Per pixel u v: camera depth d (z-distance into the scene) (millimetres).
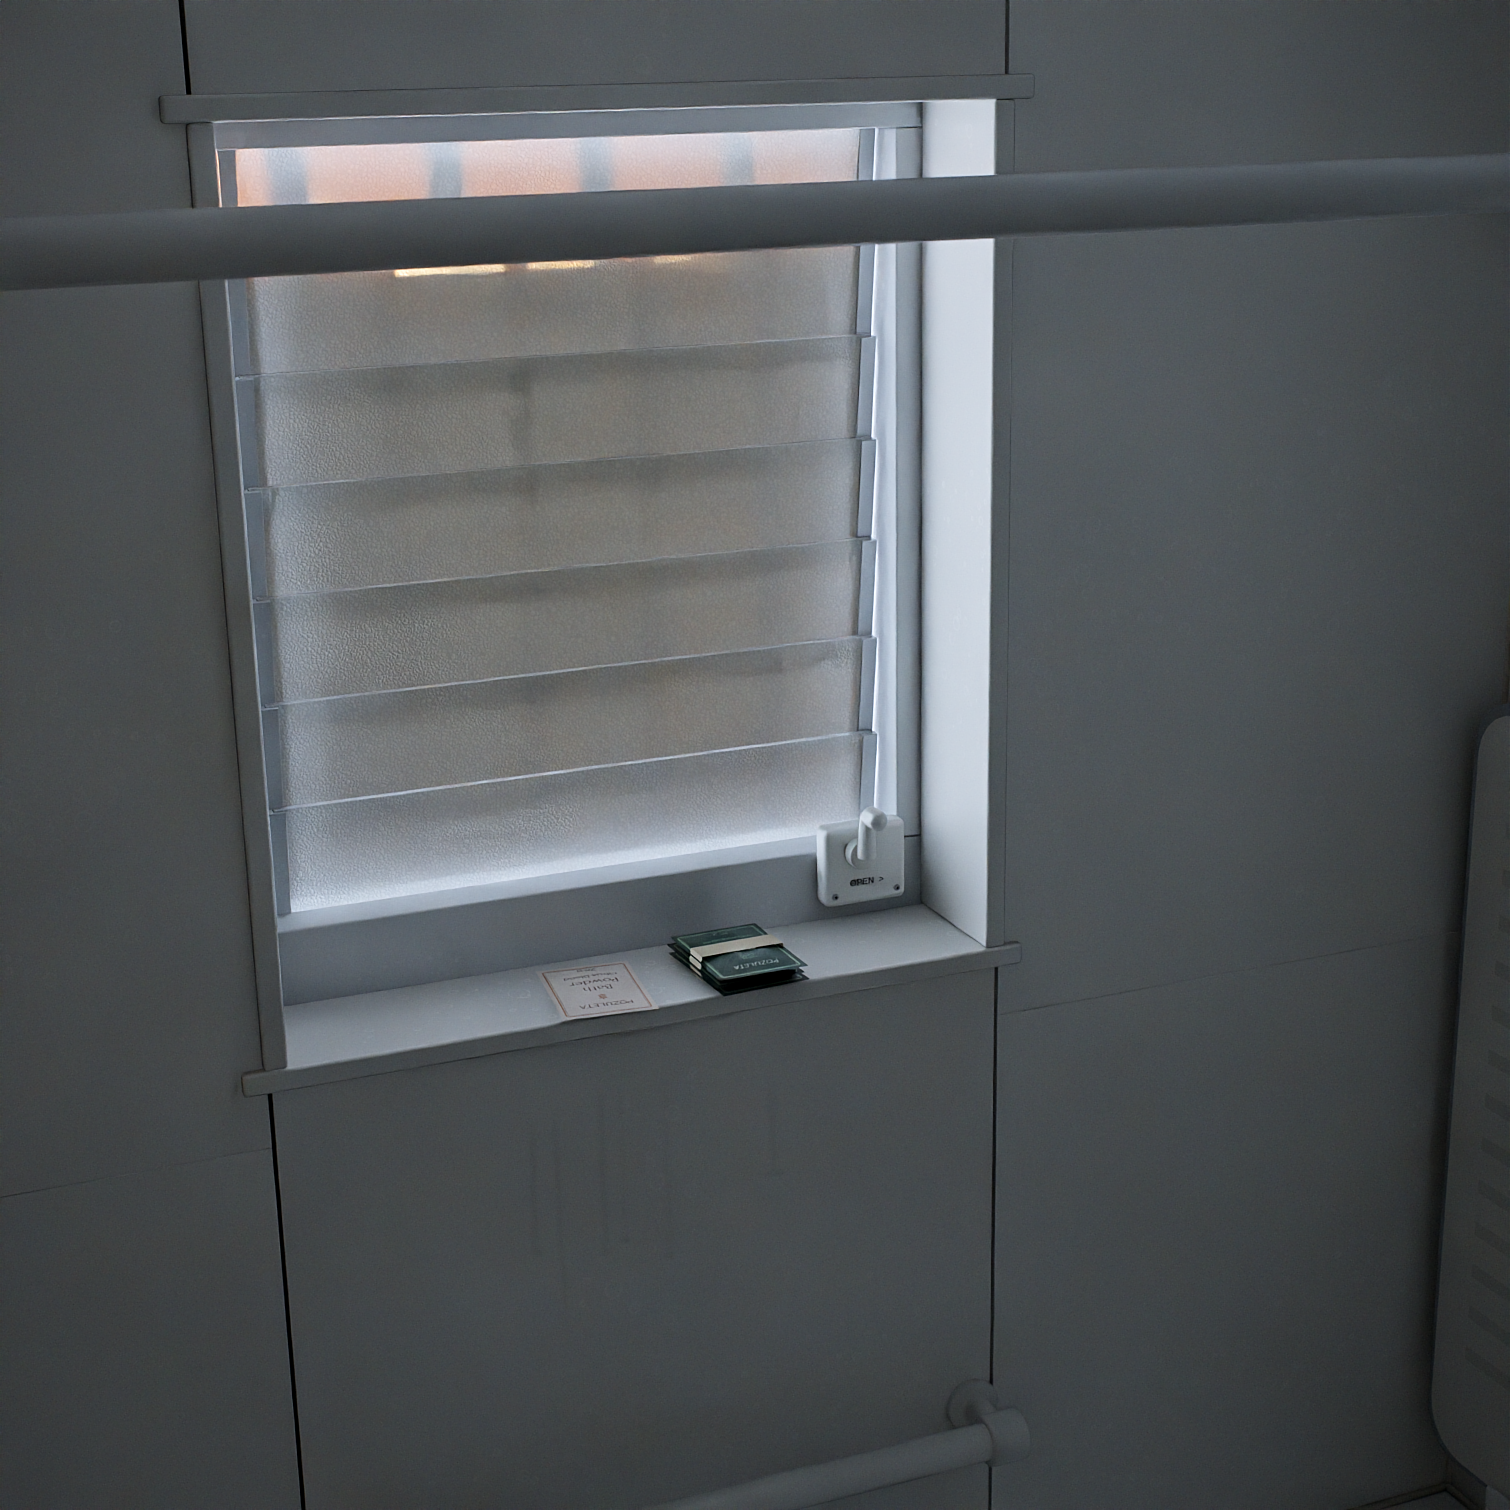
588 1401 1916
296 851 1862
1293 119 1860
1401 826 2079
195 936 1694
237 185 1715
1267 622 1971
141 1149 1719
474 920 1897
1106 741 1942
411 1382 1851
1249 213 1172
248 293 1738
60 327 1554
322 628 1823
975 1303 2037
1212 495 1920
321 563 1814
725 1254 1929
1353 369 1940
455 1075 1798
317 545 1808
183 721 1651
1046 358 1832
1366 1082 2139
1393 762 2058
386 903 1895
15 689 1602
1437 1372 2214
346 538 1814
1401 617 2022
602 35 1639
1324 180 1182
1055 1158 2030
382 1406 1847
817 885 2001
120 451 1588
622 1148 1868
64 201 1535
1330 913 2074
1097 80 1788
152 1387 1770
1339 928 2082
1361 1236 2184
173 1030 1705
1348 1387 2226
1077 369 1844
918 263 1897
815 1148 1936
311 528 1801
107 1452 1769
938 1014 1948
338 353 1780
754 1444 1988
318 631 1823
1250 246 1874
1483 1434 2160
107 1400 1759
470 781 1908
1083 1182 2048
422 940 1885
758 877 1984
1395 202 1201
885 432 1945
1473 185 1215
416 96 1594
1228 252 1868
